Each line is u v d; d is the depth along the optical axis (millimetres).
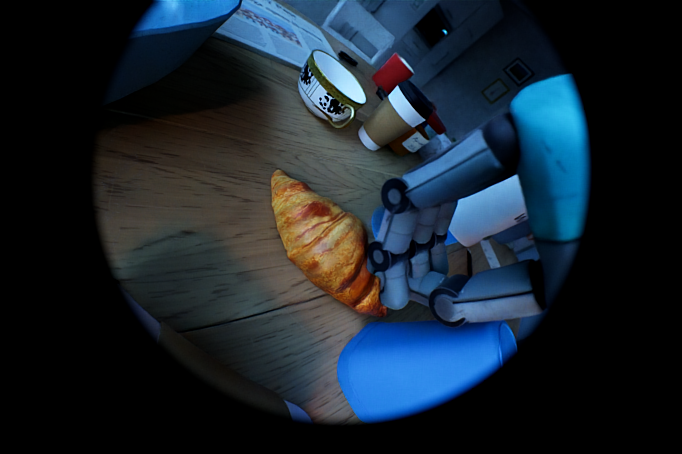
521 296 64
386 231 91
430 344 108
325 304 153
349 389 120
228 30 246
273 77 273
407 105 286
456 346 97
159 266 100
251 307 120
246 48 263
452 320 84
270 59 293
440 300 88
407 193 81
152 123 136
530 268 67
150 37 68
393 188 87
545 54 2325
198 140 155
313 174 223
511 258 680
